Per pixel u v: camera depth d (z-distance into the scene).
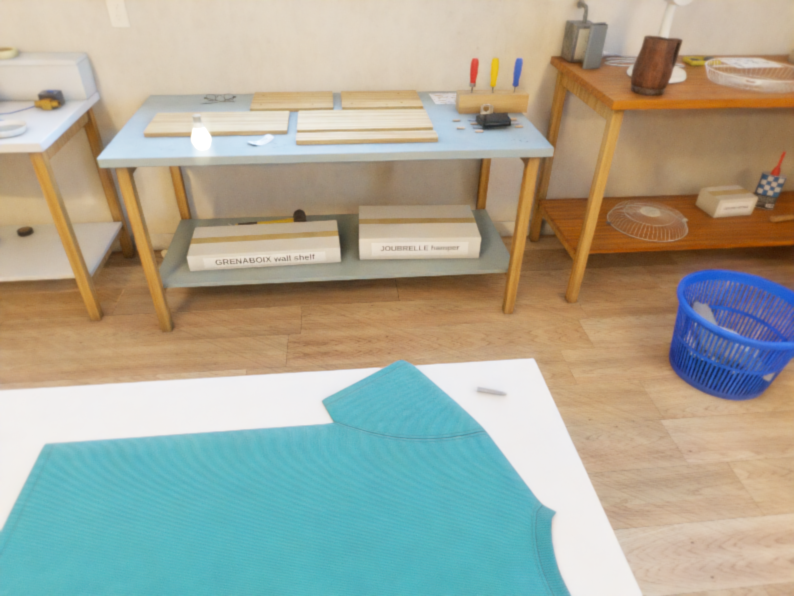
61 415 0.896
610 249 2.385
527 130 2.080
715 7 2.407
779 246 2.915
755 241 2.459
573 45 2.314
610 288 2.574
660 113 2.657
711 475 1.748
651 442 1.850
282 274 2.255
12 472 0.807
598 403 1.988
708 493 1.695
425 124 2.066
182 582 0.679
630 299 2.507
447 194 2.783
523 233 2.175
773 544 1.564
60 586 0.673
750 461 1.794
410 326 2.322
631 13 2.384
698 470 1.762
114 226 2.549
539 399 0.942
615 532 1.585
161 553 0.708
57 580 0.678
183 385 0.954
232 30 2.258
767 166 2.886
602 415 1.942
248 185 2.644
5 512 0.756
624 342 2.263
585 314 2.410
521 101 2.223
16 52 2.148
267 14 2.239
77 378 2.043
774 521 1.622
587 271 2.687
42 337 2.226
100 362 2.114
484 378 0.981
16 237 2.455
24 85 2.166
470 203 2.825
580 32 2.283
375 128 2.025
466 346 2.226
